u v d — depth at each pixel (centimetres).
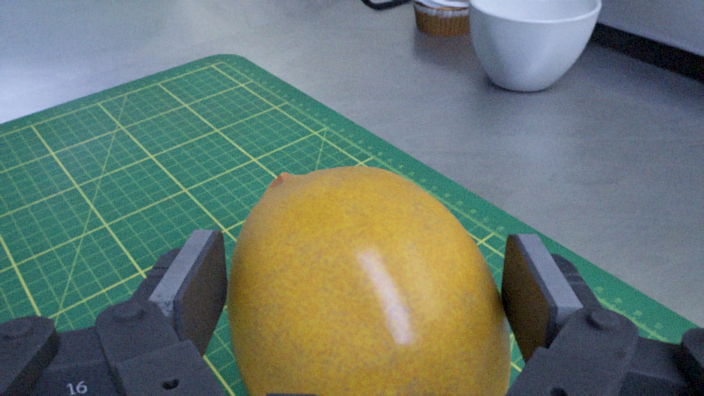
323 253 13.8
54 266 30.7
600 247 30.9
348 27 56.8
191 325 12.6
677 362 10.6
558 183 35.5
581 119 41.4
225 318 27.4
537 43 40.4
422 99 44.6
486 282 14.9
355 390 13.0
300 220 14.6
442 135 40.3
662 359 10.7
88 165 38.2
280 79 47.4
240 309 14.8
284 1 58.3
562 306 11.6
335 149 38.8
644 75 46.5
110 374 10.1
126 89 46.9
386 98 44.9
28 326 10.6
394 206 14.8
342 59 50.9
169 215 33.8
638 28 47.0
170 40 53.1
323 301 13.5
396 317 13.2
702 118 41.0
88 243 32.0
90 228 33.1
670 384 10.2
